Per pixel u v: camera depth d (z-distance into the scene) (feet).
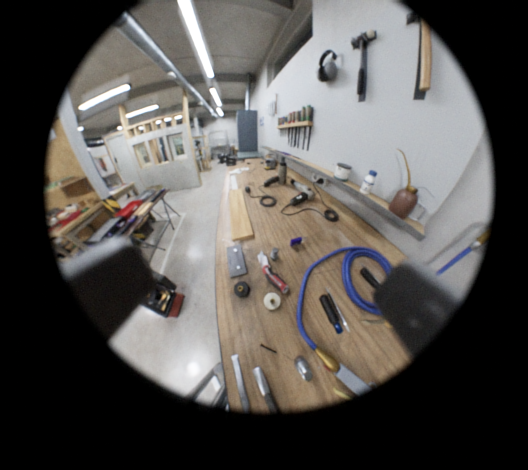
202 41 1.489
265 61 3.310
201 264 2.847
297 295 0.656
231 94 8.773
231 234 1.235
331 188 1.907
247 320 0.458
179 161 6.635
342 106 1.165
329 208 1.786
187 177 7.517
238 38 2.076
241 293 0.639
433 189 0.330
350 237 1.195
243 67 4.418
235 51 2.886
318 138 1.891
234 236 1.211
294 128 2.636
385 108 0.619
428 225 0.375
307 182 2.544
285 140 3.281
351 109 1.047
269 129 4.552
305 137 2.143
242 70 4.750
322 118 1.640
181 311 1.283
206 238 3.950
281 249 1.140
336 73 0.941
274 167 4.042
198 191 7.677
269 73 3.709
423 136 0.350
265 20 1.295
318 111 1.674
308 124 1.891
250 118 6.563
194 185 8.102
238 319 0.456
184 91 4.396
